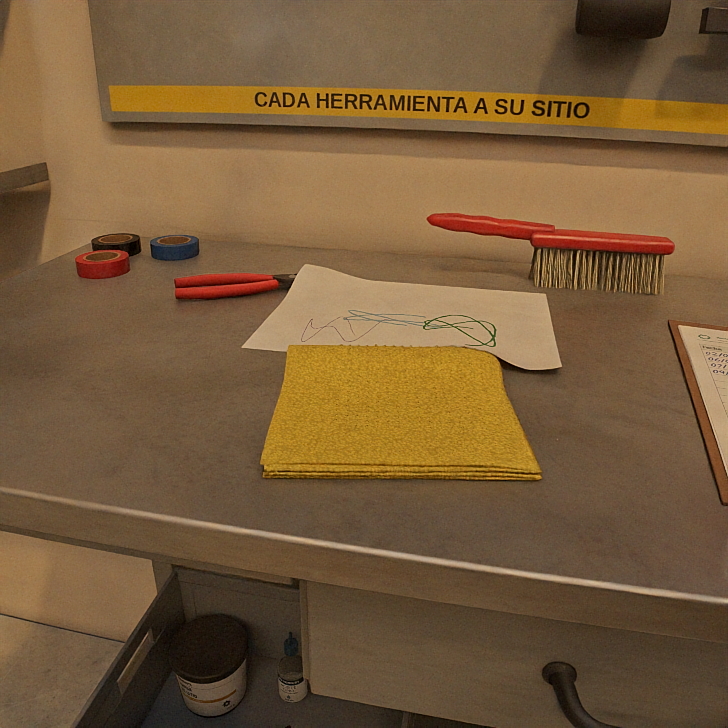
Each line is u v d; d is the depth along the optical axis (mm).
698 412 475
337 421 441
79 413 465
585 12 646
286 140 844
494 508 374
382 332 612
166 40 803
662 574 325
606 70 717
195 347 575
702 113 714
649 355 576
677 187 769
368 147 826
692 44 688
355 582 351
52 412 466
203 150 872
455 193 828
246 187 882
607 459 422
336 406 460
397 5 733
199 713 933
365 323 632
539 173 796
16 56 869
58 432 441
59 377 517
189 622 974
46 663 1306
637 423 465
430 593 344
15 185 859
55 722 1185
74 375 521
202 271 780
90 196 936
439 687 413
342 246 890
